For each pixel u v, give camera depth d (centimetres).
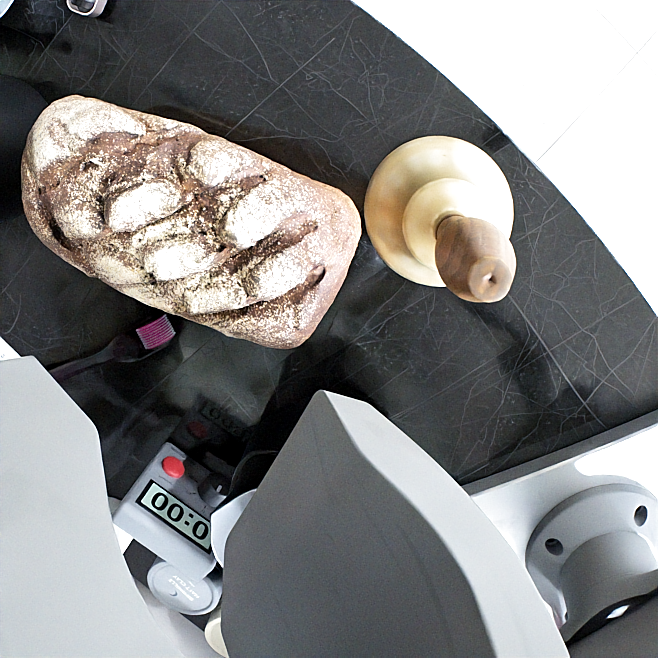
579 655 21.7
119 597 5.2
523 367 27.6
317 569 10.0
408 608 7.8
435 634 7.0
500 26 72.1
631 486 25.8
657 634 18.1
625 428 25.7
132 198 20.8
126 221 21.5
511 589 6.8
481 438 30.5
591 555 25.5
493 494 30.0
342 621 9.3
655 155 70.1
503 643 5.9
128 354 33.8
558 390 27.3
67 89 29.8
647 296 81.8
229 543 14.6
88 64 28.7
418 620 7.5
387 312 29.4
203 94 27.4
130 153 21.0
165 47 26.8
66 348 38.9
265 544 12.1
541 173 22.7
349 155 26.3
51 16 27.8
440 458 32.1
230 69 26.2
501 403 29.0
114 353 34.2
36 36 28.7
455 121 23.3
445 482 8.9
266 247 21.3
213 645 44.0
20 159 28.3
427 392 30.6
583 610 23.6
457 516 8.0
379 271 28.6
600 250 23.0
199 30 25.7
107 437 41.3
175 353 35.8
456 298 27.5
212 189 20.7
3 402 7.7
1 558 5.3
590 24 64.8
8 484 6.2
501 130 22.6
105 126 20.4
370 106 24.6
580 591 24.8
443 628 6.9
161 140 20.6
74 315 37.3
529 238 24.5
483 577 6.8
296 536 10.6
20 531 5.6
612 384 25.7
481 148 23.5
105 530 5.9
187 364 35.8
